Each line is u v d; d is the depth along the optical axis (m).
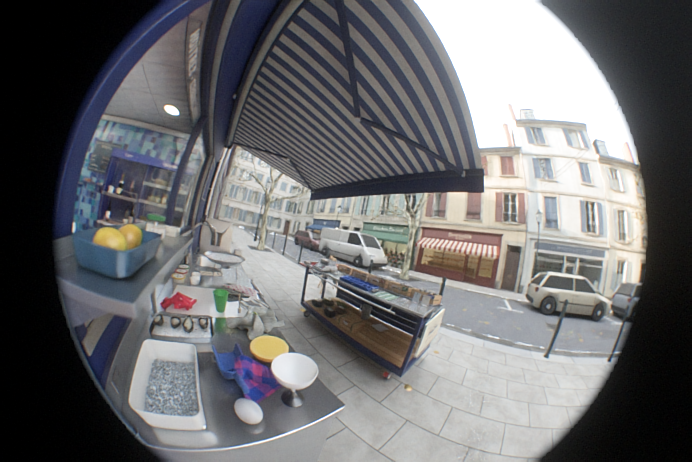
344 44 0.656
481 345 1.850
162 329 0.291
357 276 2.245
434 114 1.069
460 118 0.988
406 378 1.297
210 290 0.782
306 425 0.229
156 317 0.301
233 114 1.510
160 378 0.136
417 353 1.192
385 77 0.903
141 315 0.248
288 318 2.238
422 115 1.131
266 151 2.414
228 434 0.120
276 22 0.482
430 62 0.665
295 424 0.224
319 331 2.089
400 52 0.670
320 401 0.326
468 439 0.385
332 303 2.548
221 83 0.597
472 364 1.408
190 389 0.175
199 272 0.956
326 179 3.040
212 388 0.229
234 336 0.503
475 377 1.144
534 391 0.512
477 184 1.438
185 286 0.680
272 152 2.432
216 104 0.750
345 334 1.773
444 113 1.015
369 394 1.060
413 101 1.032
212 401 0.188
